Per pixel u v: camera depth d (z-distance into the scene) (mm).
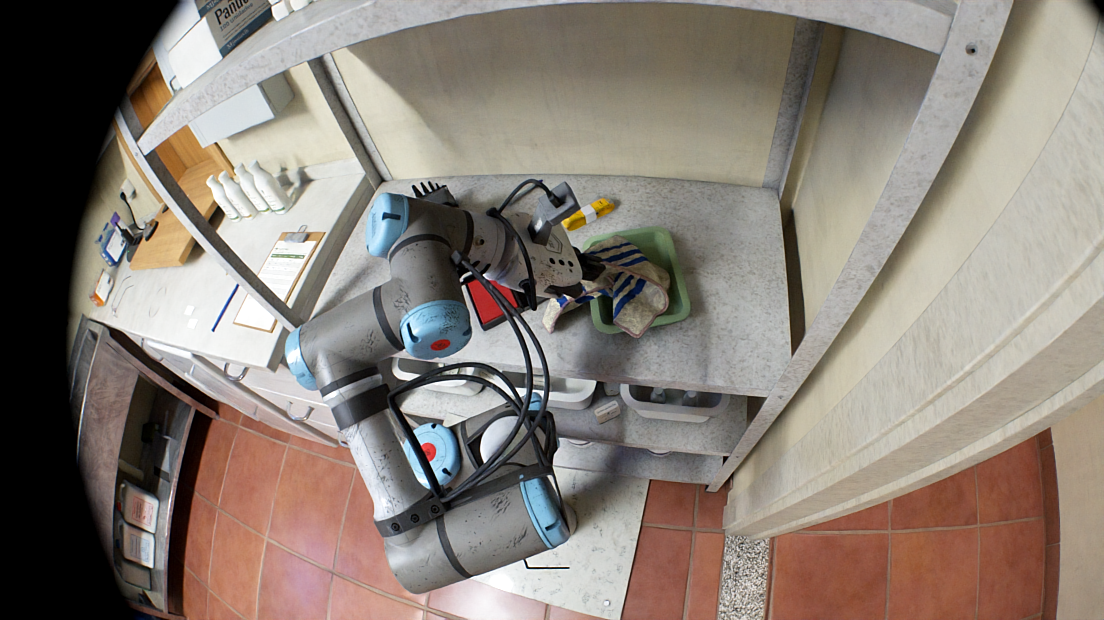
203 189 827
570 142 767
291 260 722
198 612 1044
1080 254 139
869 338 452
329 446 1466
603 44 582
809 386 663
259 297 548
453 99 685
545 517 353
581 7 526
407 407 1003
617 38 571
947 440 330
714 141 728
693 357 641
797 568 1241
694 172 799
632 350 649
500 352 655
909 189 268
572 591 1229
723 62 586
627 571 1255
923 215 334
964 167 262
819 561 1245
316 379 328
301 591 1189
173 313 700
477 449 565
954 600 1117
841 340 540
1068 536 1015
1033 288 182
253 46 212
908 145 236
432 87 659
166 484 1146
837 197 574
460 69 628
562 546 1296
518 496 360
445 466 541
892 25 171
